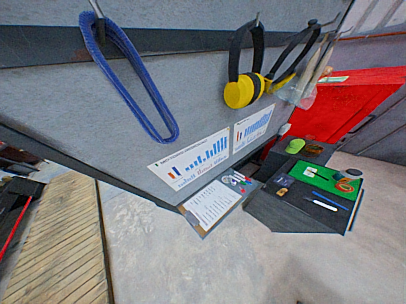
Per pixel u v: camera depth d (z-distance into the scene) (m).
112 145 0.257
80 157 0.233
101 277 1.026
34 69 0.146
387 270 0.886
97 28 0.132
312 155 0.903
